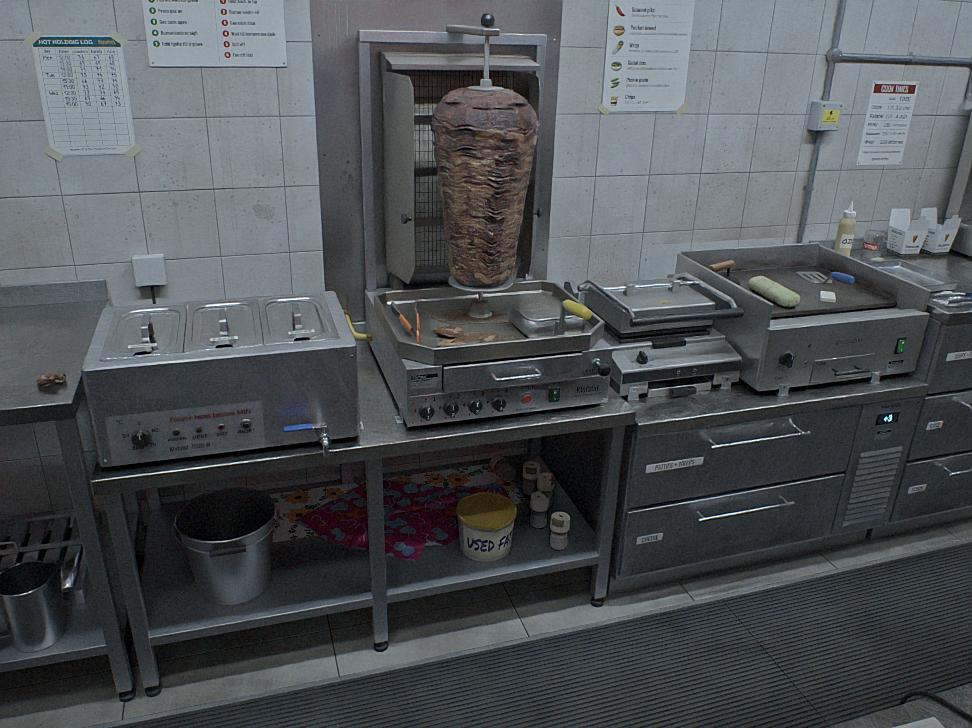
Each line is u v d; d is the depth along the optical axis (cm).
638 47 247.3
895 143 292.7
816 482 250.0
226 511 224.6
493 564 232.2
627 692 215.0
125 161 215.2
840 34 265.5
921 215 300.0
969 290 260.3
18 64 198.3
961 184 296.3
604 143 257.0
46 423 236.7
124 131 211.9
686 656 227.9
